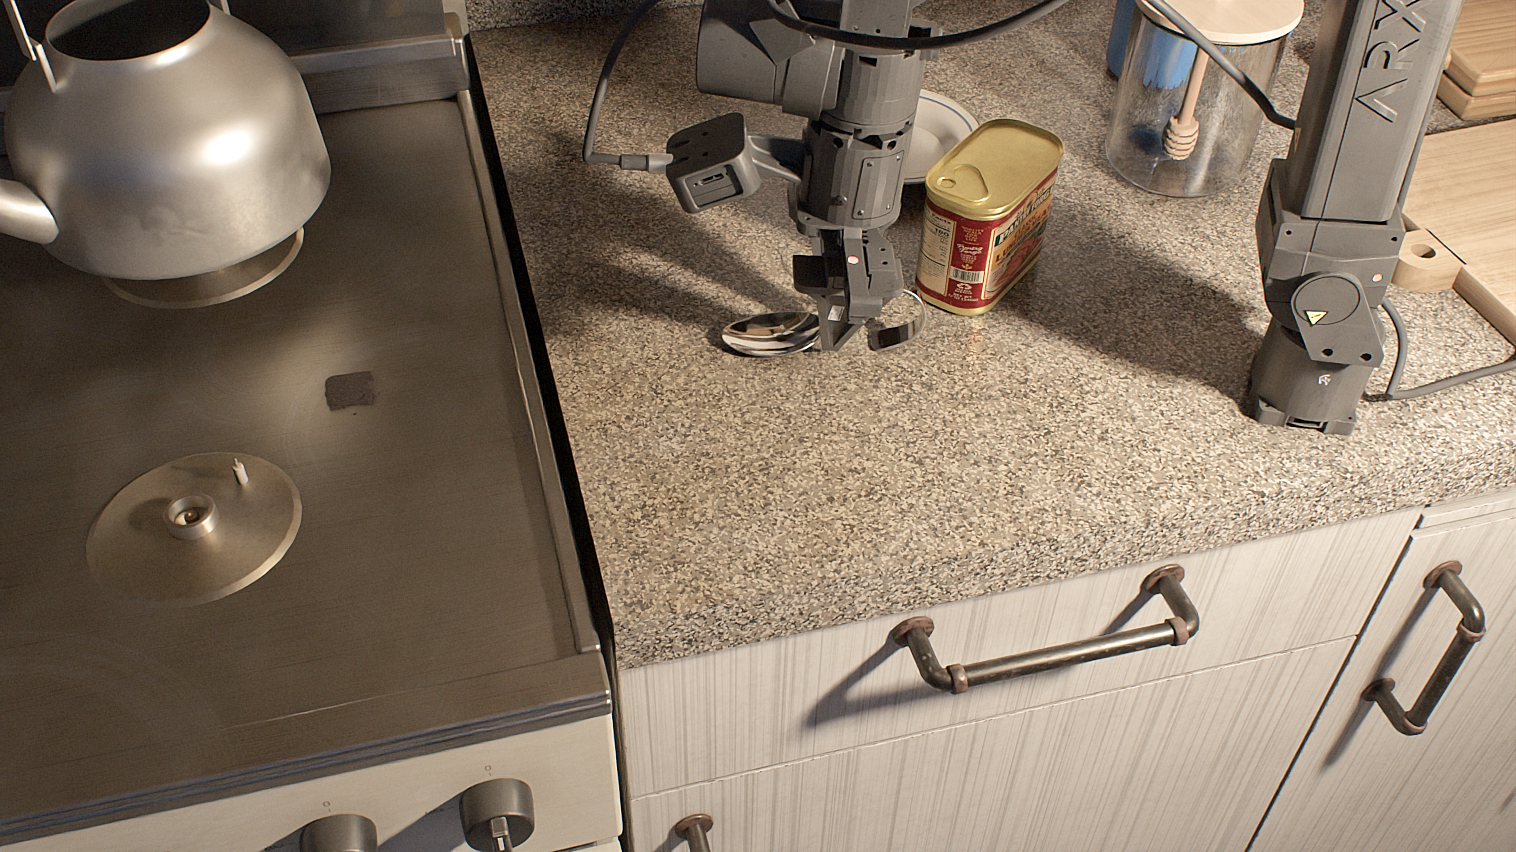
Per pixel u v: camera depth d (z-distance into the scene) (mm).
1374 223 710
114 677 689
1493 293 863
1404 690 1022
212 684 687
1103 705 922
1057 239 928
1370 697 1008
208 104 809
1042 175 837
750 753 850
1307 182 692
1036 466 777
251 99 827
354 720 663
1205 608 870
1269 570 858
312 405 828
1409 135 664
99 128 792
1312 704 999
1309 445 791
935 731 890
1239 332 861
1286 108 1046
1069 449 787
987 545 735
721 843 917
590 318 865
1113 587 827
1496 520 889
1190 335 859
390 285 910
